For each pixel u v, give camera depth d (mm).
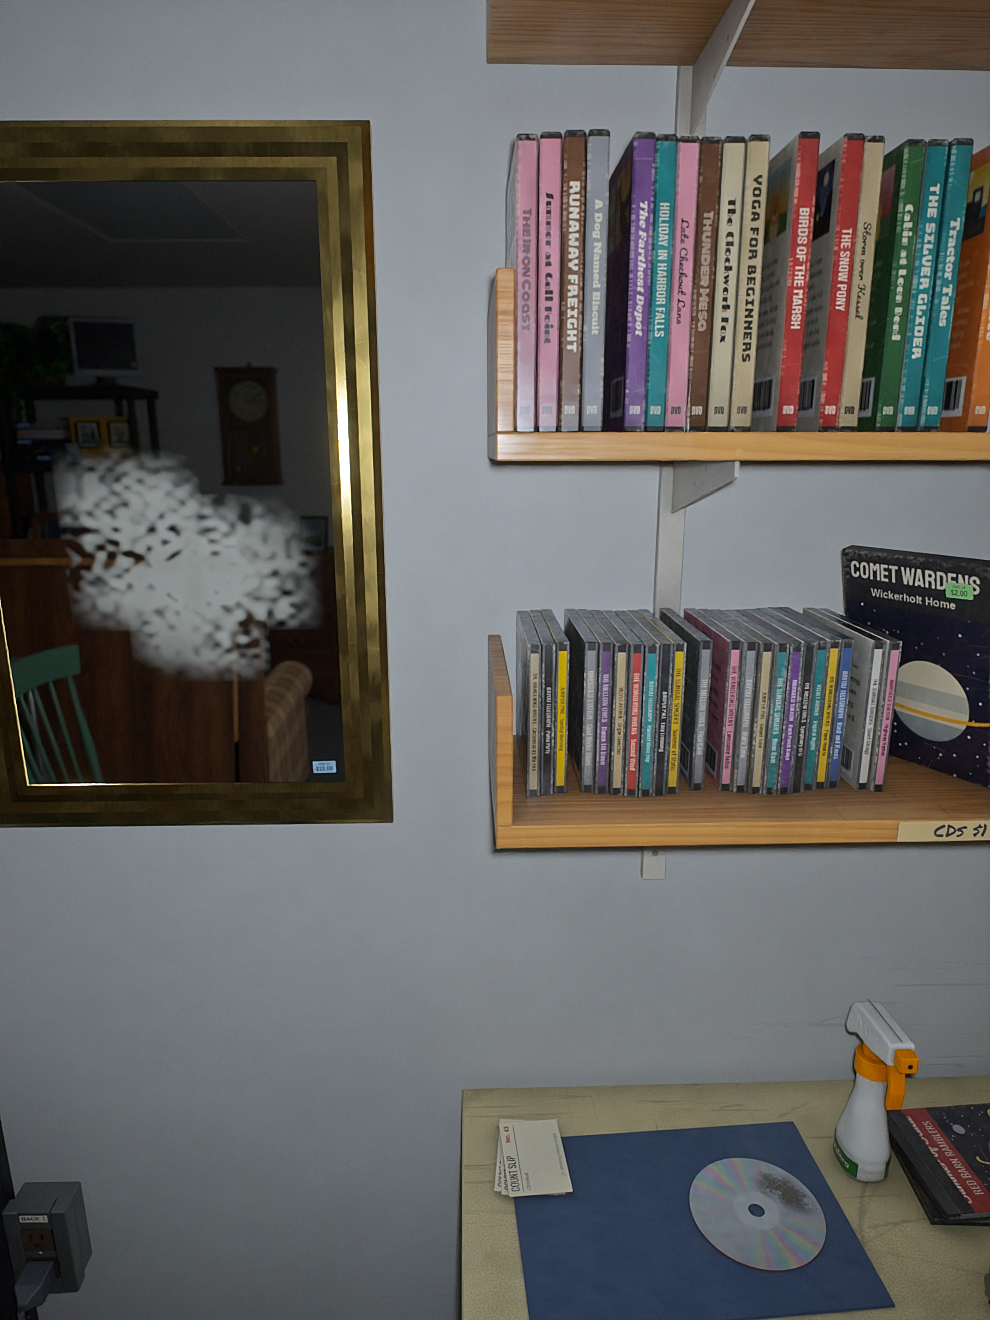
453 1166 976
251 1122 953
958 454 567
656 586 799
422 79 697
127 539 767
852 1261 726
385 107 702
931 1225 763
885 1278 714
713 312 588
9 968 896
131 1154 961
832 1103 908
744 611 778
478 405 764
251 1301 1020
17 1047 921
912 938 915
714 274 581
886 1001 934
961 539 806
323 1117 954
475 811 864
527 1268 723
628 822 634
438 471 778
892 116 713
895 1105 762
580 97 704
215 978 905
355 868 877
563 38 641
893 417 607
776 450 564
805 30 628
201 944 895
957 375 612
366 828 866
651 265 575
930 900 903
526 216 565
